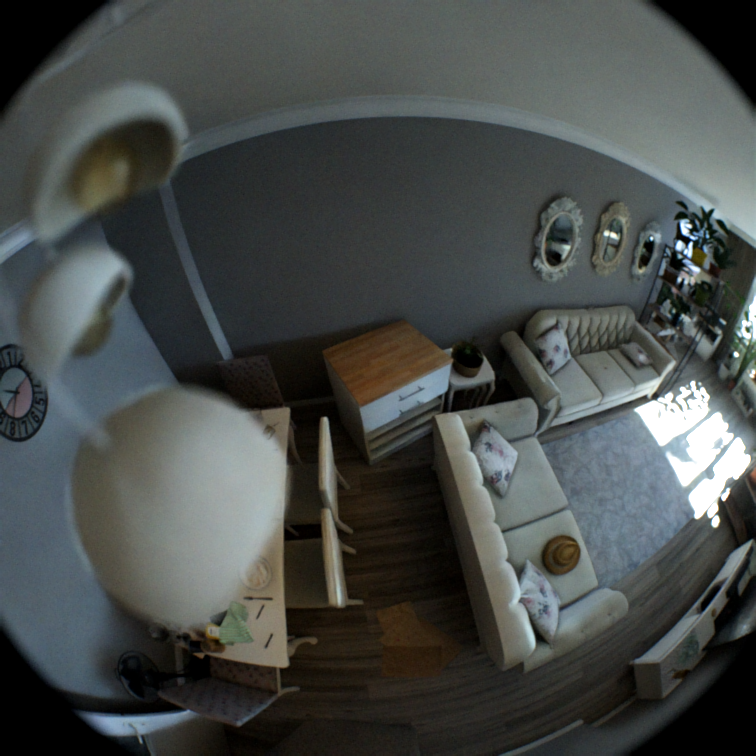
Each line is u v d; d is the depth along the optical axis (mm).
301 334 2426
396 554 1836
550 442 2400
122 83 204
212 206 1559
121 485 151
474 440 1958
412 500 2164
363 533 1979
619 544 1504
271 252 1894
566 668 881
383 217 1848
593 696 557
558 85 585
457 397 2949
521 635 726
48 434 775
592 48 211
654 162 1250
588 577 1133
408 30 370
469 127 1418
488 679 998
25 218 435
